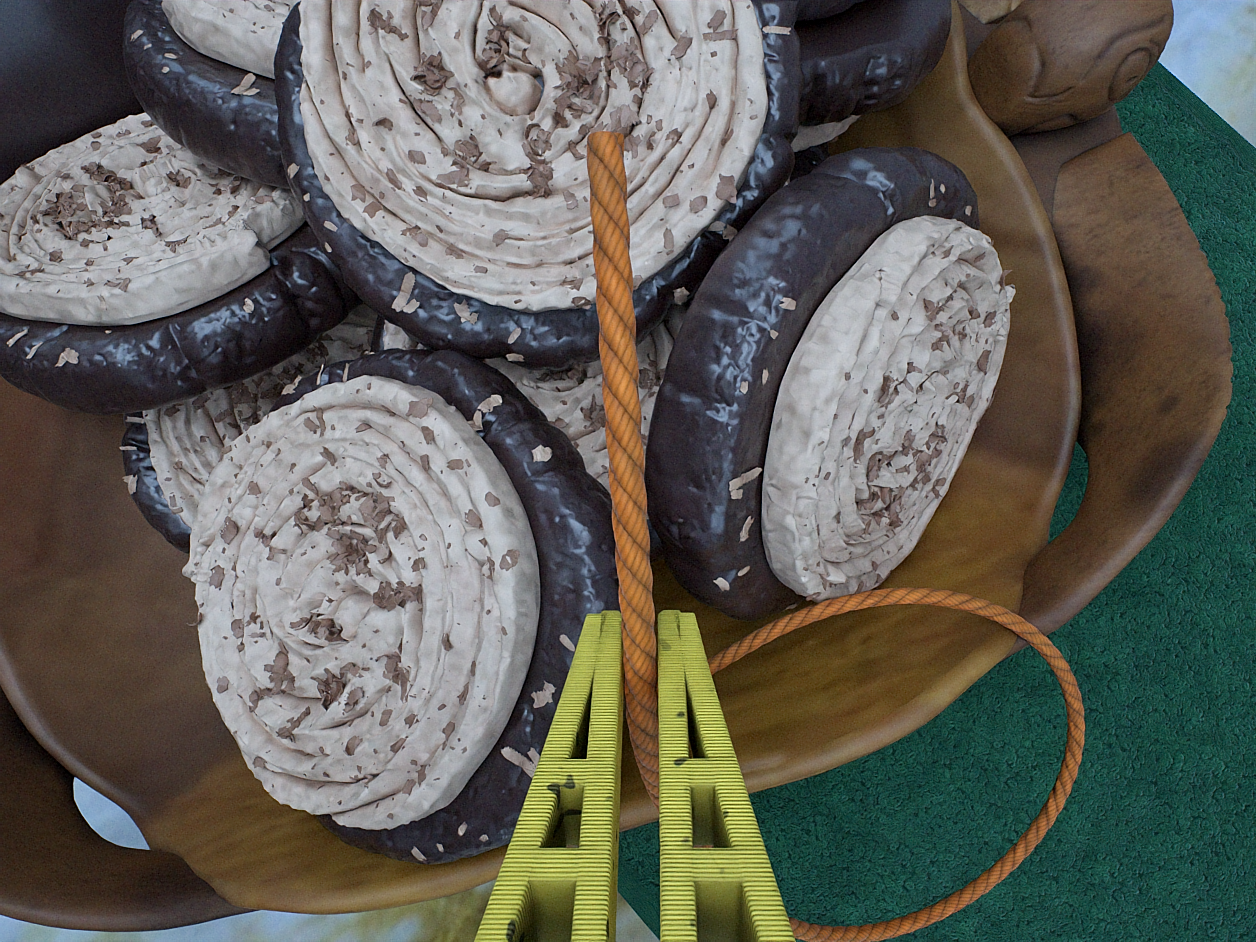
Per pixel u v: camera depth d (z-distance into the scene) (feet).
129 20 0.651
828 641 0.675
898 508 0.643
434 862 0.546
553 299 0.537
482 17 0.502
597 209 0.248
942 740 0.848
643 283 0.563
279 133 0.557
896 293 0.491
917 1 0.651
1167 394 0.640
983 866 0.830
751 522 0.538
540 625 0.509
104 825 0.867
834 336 0.483
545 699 0.502
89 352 0.595
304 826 0.626
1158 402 0.643
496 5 0.503
